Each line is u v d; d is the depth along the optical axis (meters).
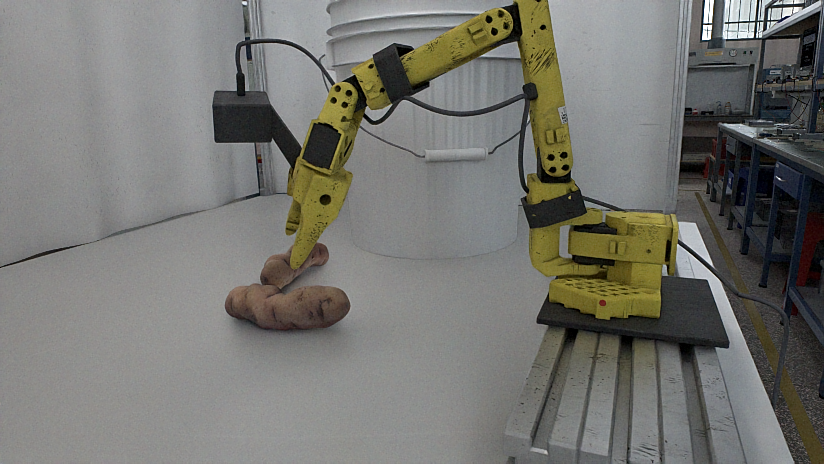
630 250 0.407
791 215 2.924
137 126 0.954
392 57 0.396
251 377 0.417
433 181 0.683
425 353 0.449
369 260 0.719
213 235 0.889
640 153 0.957
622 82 0.930
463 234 0.709
